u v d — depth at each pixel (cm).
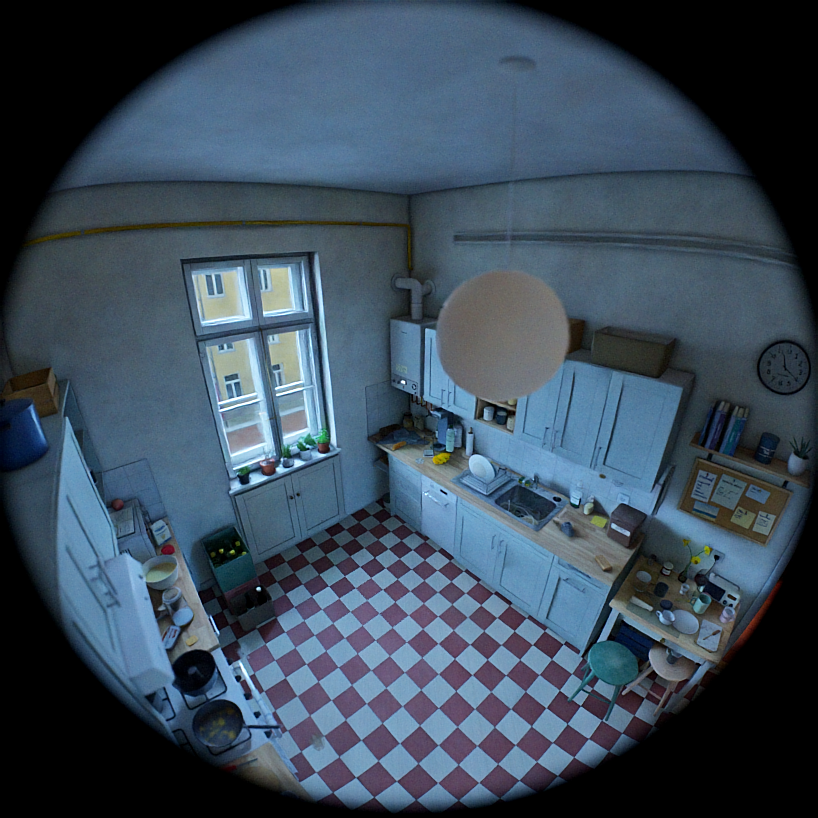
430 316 353.7
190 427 263.7
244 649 258.0
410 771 184.3
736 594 191.7
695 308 190.8
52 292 182.5
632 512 240.0
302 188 264.9
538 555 256.0
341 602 301.7
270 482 320.8
